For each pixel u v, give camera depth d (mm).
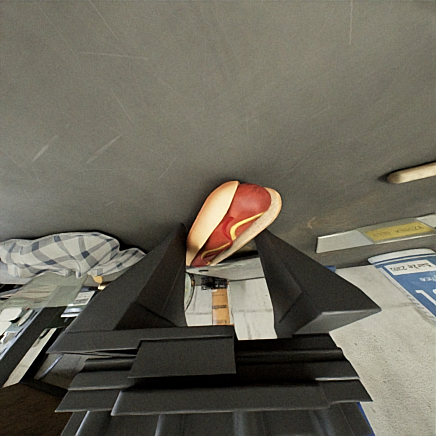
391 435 229
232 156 63
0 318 1342
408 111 52
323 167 72
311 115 51
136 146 56
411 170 72
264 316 419
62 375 588
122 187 75
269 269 83
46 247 106
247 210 57
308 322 50
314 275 54
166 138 54
